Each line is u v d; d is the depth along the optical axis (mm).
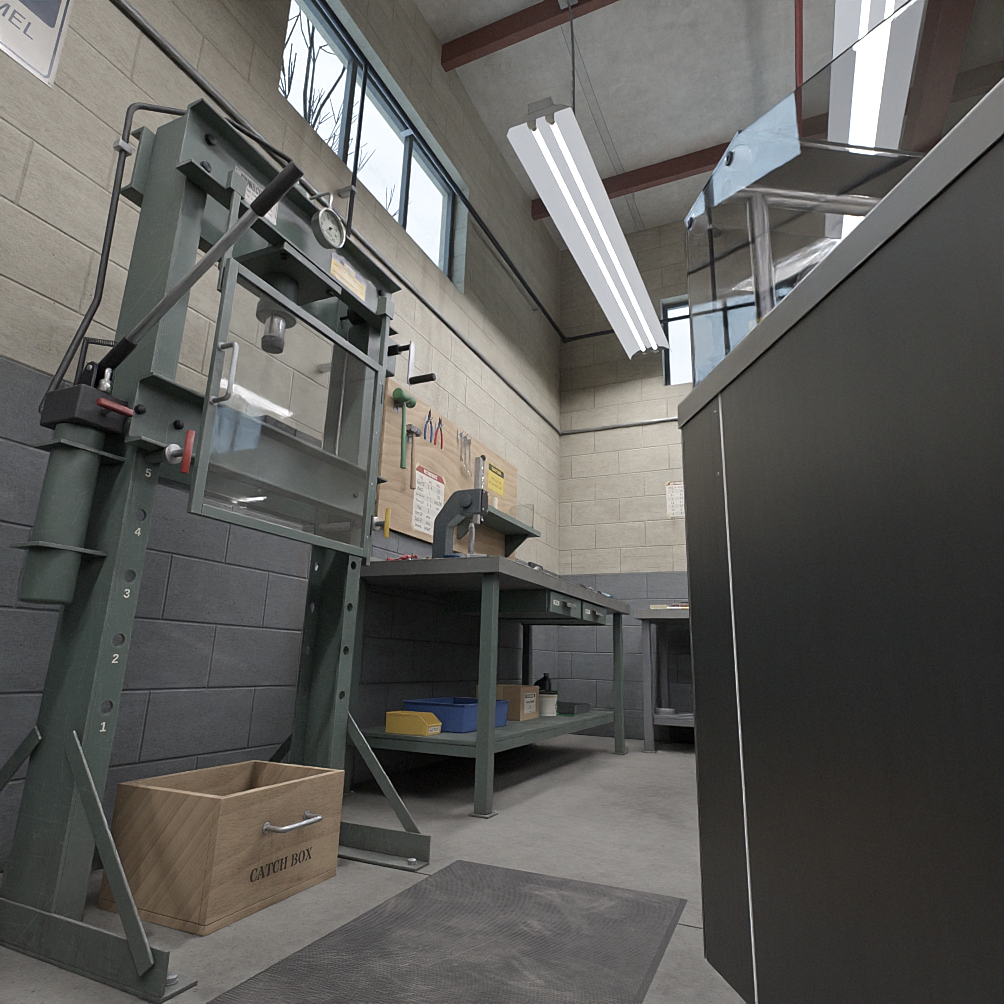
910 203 523
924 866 473
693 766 3424
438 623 3382
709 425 893
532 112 2933
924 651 485
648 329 4711
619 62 4010
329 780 1543
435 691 3300
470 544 3089
